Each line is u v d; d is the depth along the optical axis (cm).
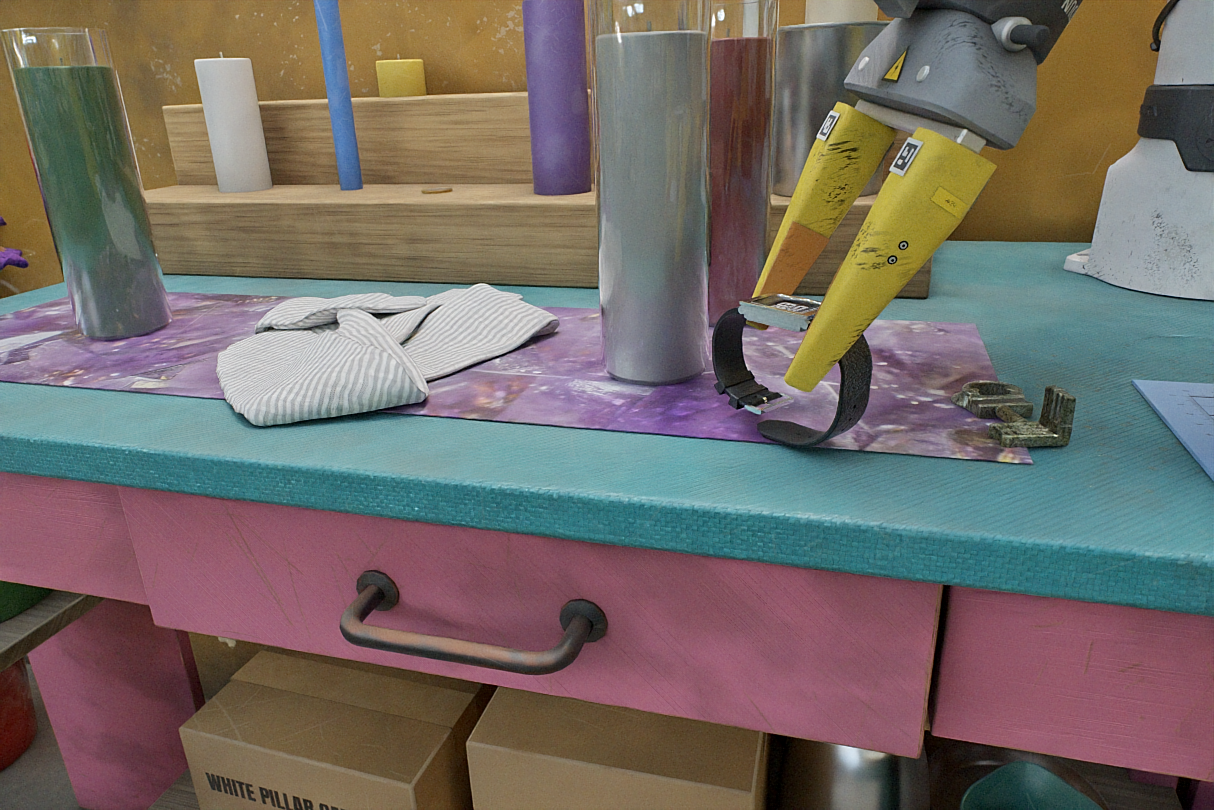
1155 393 42.3
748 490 34.7
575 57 67.5
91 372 52.5
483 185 79.9
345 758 77.5
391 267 73.6
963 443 37.9
